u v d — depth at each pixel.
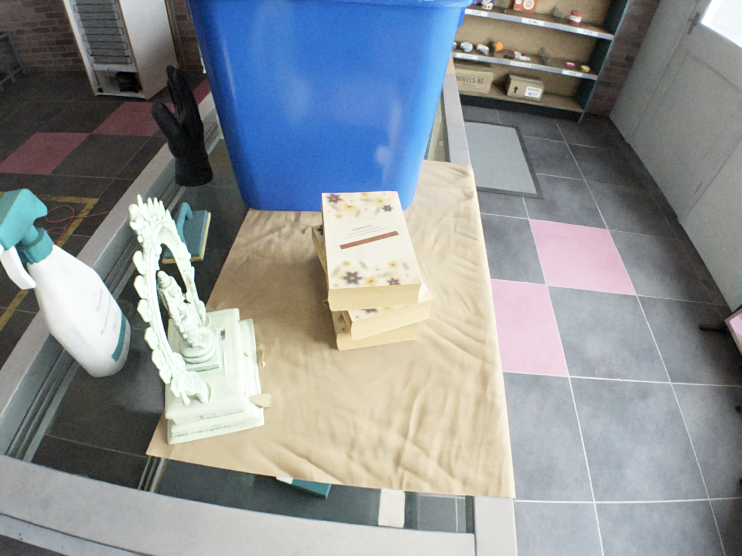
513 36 2.947
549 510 1.251
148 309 0.290
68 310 0.392
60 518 0.366
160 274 0.339
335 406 0.484
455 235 0.705
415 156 0.640
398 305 0.489
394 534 0.394
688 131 2.343
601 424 1.466
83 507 0.377
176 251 0.404
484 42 3.007
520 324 1.763
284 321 0.560
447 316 0.587
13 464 0.393
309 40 0.482
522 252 2.075
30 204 0.347
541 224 2.242
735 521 1.214
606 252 2.131
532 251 2.086
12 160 2.349
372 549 0.383
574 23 2.660
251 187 0.670
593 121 3.246
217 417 0.441
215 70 0.511
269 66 0.506
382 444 0.457
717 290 2.005
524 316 1.795
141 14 2.607
